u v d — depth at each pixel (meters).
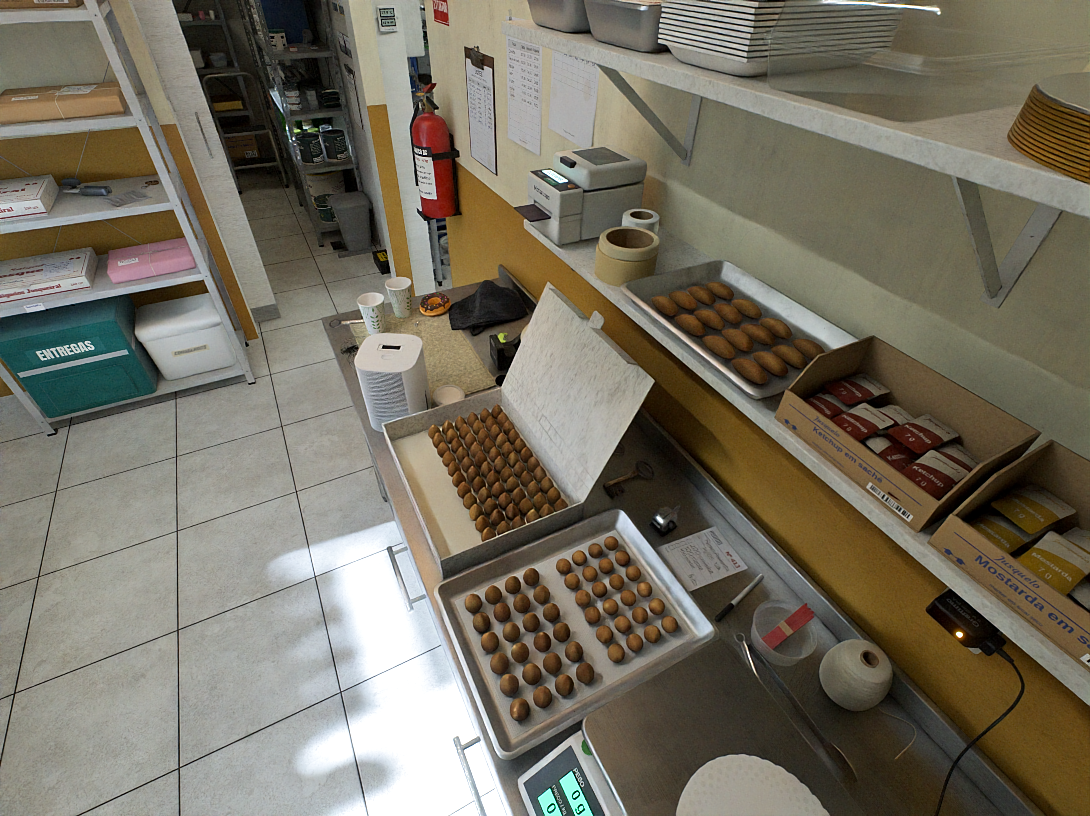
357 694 1.686
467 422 1.322
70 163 2.323
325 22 3.305
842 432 0.580
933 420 0.606
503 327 1.681
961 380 0.674
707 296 0.852
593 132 1.219
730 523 1.125
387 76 2.717
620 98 1.102
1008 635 0.474
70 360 2.359
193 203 2.614
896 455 0.573
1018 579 0.463
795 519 1.002
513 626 0.909
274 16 3.486
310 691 1.690
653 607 0.956
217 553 2.060
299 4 3.508
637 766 0.696
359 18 2.486
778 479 1.012
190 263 2.423
